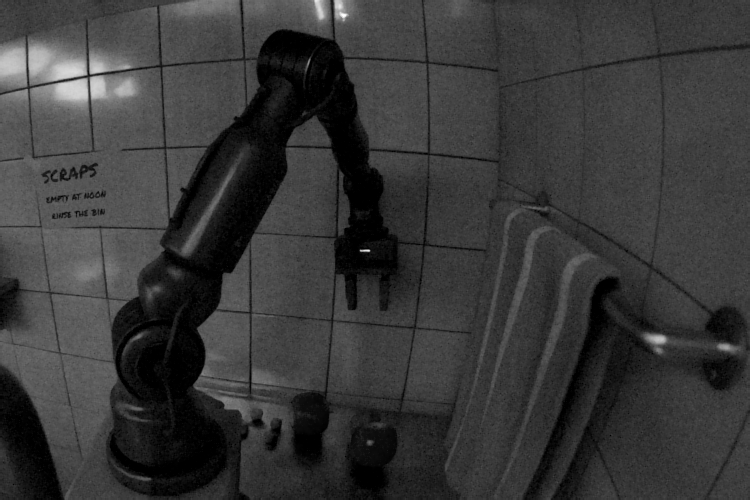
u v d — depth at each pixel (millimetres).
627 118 220
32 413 226
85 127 873
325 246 792
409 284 759
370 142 704
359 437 675
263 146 385
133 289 961
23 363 1162
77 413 1152
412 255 741
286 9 669
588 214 313
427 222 713
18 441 228
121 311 461
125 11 761
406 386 822
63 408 1166
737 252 105
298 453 751
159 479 437
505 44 507
